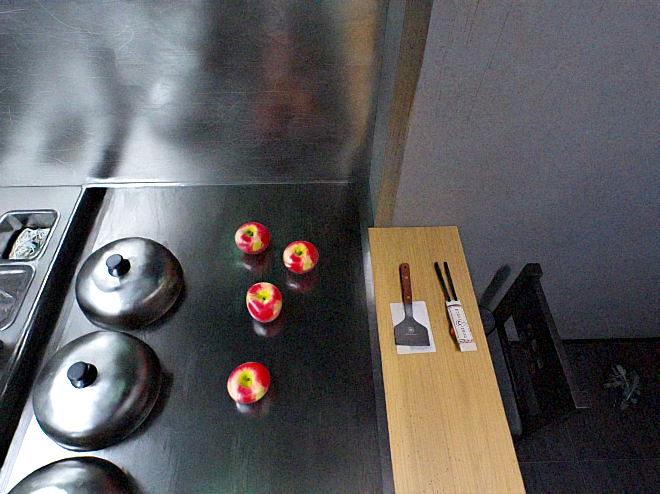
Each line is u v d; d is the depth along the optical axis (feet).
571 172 3.229
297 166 3.867
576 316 5.294
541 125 2.858
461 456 2.651
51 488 2.332
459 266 3.470
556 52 2.435
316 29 2.854
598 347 6.024
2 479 2.701
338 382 2.932
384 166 3.110
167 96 3.242
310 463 2.640
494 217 3.649
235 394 2.665
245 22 2.804
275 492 2.549
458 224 3.716
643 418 5.466
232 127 3.494
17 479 2.588
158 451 2.679
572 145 3.010
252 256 3.543
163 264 3.230
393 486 2.550
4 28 2.796
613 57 2.470
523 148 3.021
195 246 3.602
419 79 2.554
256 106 3.335
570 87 2.625
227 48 2.946
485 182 3.294
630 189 3.403
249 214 3.807
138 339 2.986
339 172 3.942
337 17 2.793
